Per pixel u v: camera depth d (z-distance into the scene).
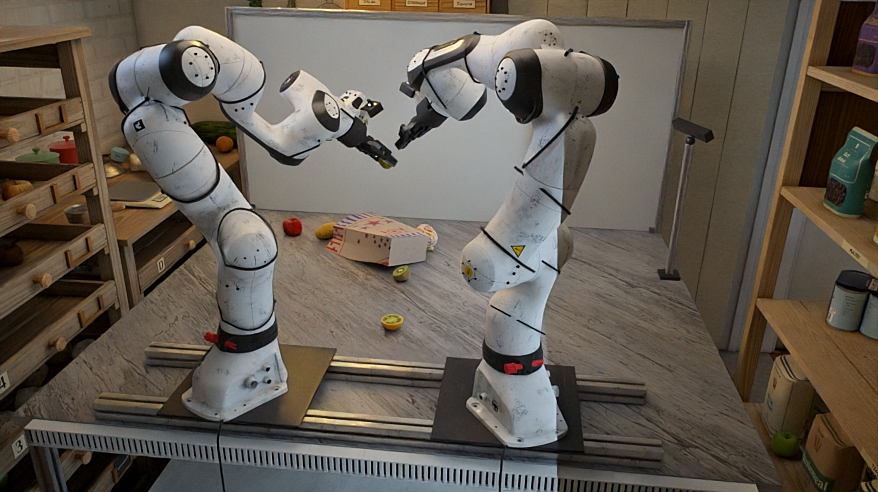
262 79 1.372
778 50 2.645
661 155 2.365
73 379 1.548
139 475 2.213
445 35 2.291
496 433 1.316
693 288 3.051
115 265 1.930
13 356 1.558
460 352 1.687
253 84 1.352
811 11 2.629
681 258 2.998
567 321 1.843
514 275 1.230
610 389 1.495
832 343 1.644
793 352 1.619
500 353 1.336
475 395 1.414
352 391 1.527
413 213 2.549
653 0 2.595
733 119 2.755
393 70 2.355
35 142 2.337
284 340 1.723
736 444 1.384
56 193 1.644
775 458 1.767
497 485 1.316
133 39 2.910
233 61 1.306
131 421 1.410
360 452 1.344
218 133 2.881
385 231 2.153
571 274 2.120
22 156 2.150
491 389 1.351
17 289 1.540
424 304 1.917
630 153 2.374
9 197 1.605
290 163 1.577
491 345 1.347
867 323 1.666
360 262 2.172
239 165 2.807
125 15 2.844
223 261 1.251
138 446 1.379
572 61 1.123
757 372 3.049
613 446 1.309
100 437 1.381
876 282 1.704
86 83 1.752
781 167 1.743
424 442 1.348
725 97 2.723
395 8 2.589
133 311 1.847
